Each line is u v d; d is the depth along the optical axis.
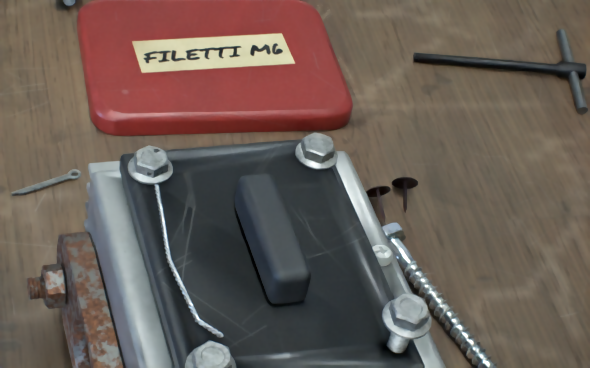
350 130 0.557
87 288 0.398
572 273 0.514
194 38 0.569
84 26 0.564
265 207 0.378
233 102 0.542
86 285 0.399
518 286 0.504
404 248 0.496
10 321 0.451
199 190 0.399
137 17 0.574
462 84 0.594
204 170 0.406
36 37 0.568
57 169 0.510
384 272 0.398
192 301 0.365
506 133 0.573
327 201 0.405
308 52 0.576
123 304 0.374
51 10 0.584
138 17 0.575
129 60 0.551
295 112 0.545
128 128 0.528
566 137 0.578
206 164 0.408
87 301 0.394
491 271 0.508
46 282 0.415
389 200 0.528
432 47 0.611
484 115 0.580
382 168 0.542
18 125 0.525
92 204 0.410
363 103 0.572
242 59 0.564
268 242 0.368
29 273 0.468
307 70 0.566
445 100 0.583
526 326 0.489
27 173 0.505
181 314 0.361
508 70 0.608
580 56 0.626
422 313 0.353
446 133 0.566
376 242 0.407
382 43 0.607
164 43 0.563
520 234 0.526
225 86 0.549
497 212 0.534
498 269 0.509
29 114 0.531
